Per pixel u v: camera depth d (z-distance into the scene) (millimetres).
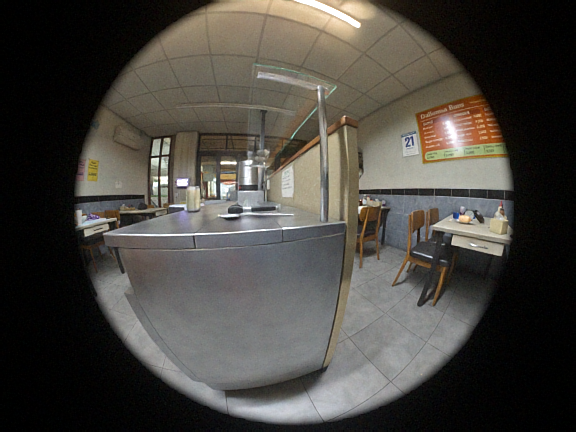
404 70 962
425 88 1075
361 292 1049
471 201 840
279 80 259
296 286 285
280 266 267
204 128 2670
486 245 302
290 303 284
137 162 1962
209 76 1215
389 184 2073
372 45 764
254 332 256
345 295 348
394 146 1882
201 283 210
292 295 284
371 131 2298
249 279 245
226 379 226
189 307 200
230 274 231
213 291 219
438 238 654
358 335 612
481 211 711
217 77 1276
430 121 1194
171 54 620
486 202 644
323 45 905
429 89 1024
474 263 721
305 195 557
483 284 465
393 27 428
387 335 550
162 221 287
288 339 294
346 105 2076
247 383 256
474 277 640
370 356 439
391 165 1995
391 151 1955
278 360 291
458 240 493
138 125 1631
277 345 283
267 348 273
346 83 1511
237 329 240
